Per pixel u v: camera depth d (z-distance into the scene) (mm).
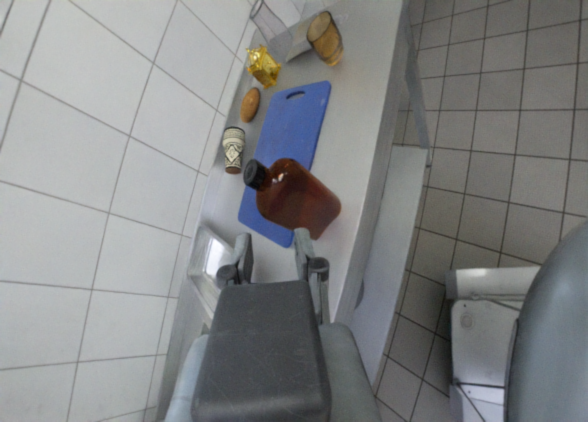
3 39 338
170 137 641
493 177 871
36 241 427
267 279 519
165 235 679
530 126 798
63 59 413
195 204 747
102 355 568
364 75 445
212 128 746
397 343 1025
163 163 638
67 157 451
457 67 1070
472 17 1051
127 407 642
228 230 689
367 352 943
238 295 62
